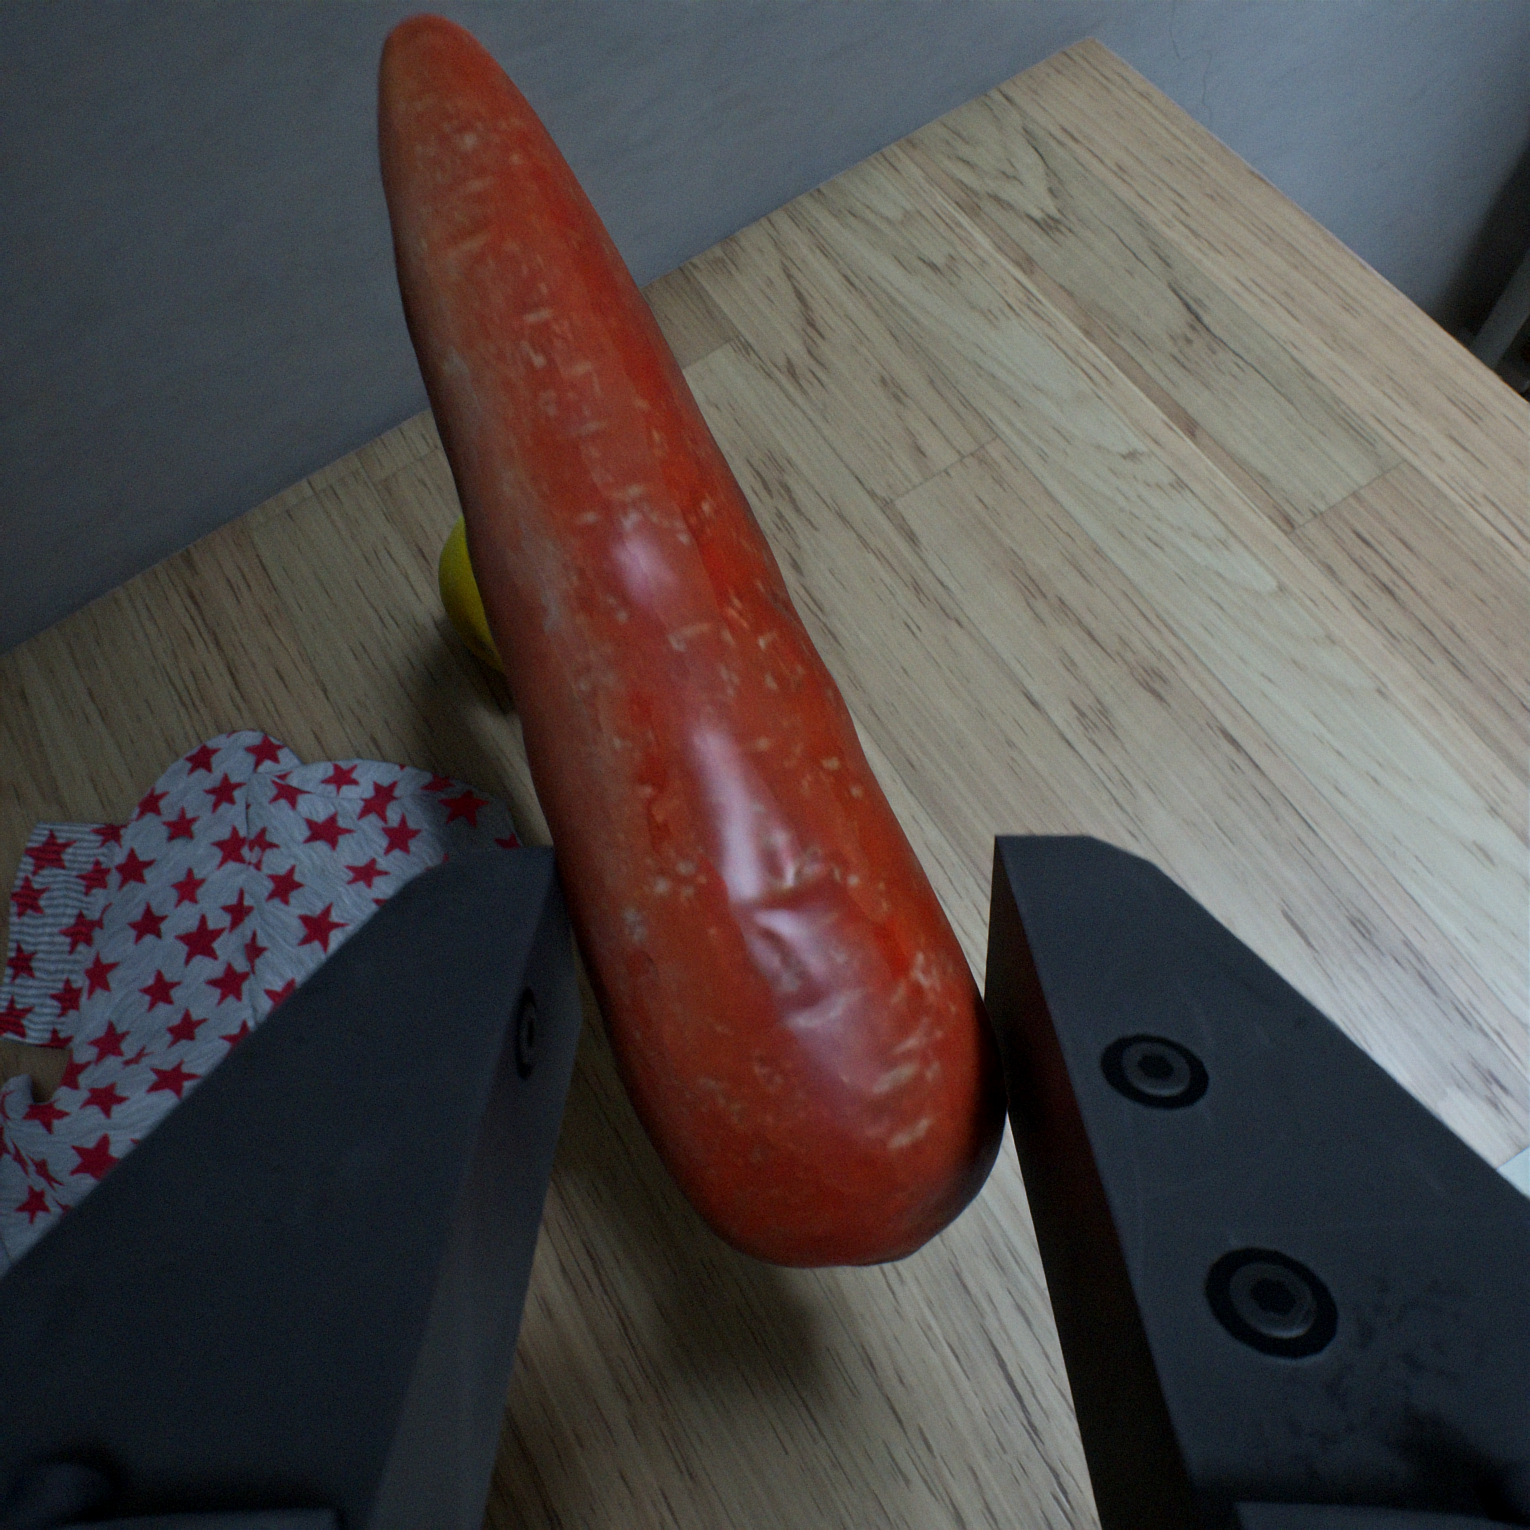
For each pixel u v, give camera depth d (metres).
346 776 0.332
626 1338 0.269
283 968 0.291
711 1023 0.109
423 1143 0.092
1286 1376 0.072
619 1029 0.117
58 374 0.316
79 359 0.315
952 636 0.324
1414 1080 0.265
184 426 0.350
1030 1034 0.110
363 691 0.346
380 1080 0.098
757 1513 0.251
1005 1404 0.253
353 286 0.343
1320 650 0.307
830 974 0.108
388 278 0.347
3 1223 0.297
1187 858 0.292
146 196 0.291
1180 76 0.460
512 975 0.108
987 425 0.349
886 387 0.360
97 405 0.329
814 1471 0.253
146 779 0.345
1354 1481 0.067
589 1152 0.286
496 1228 0.097
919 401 0.356
